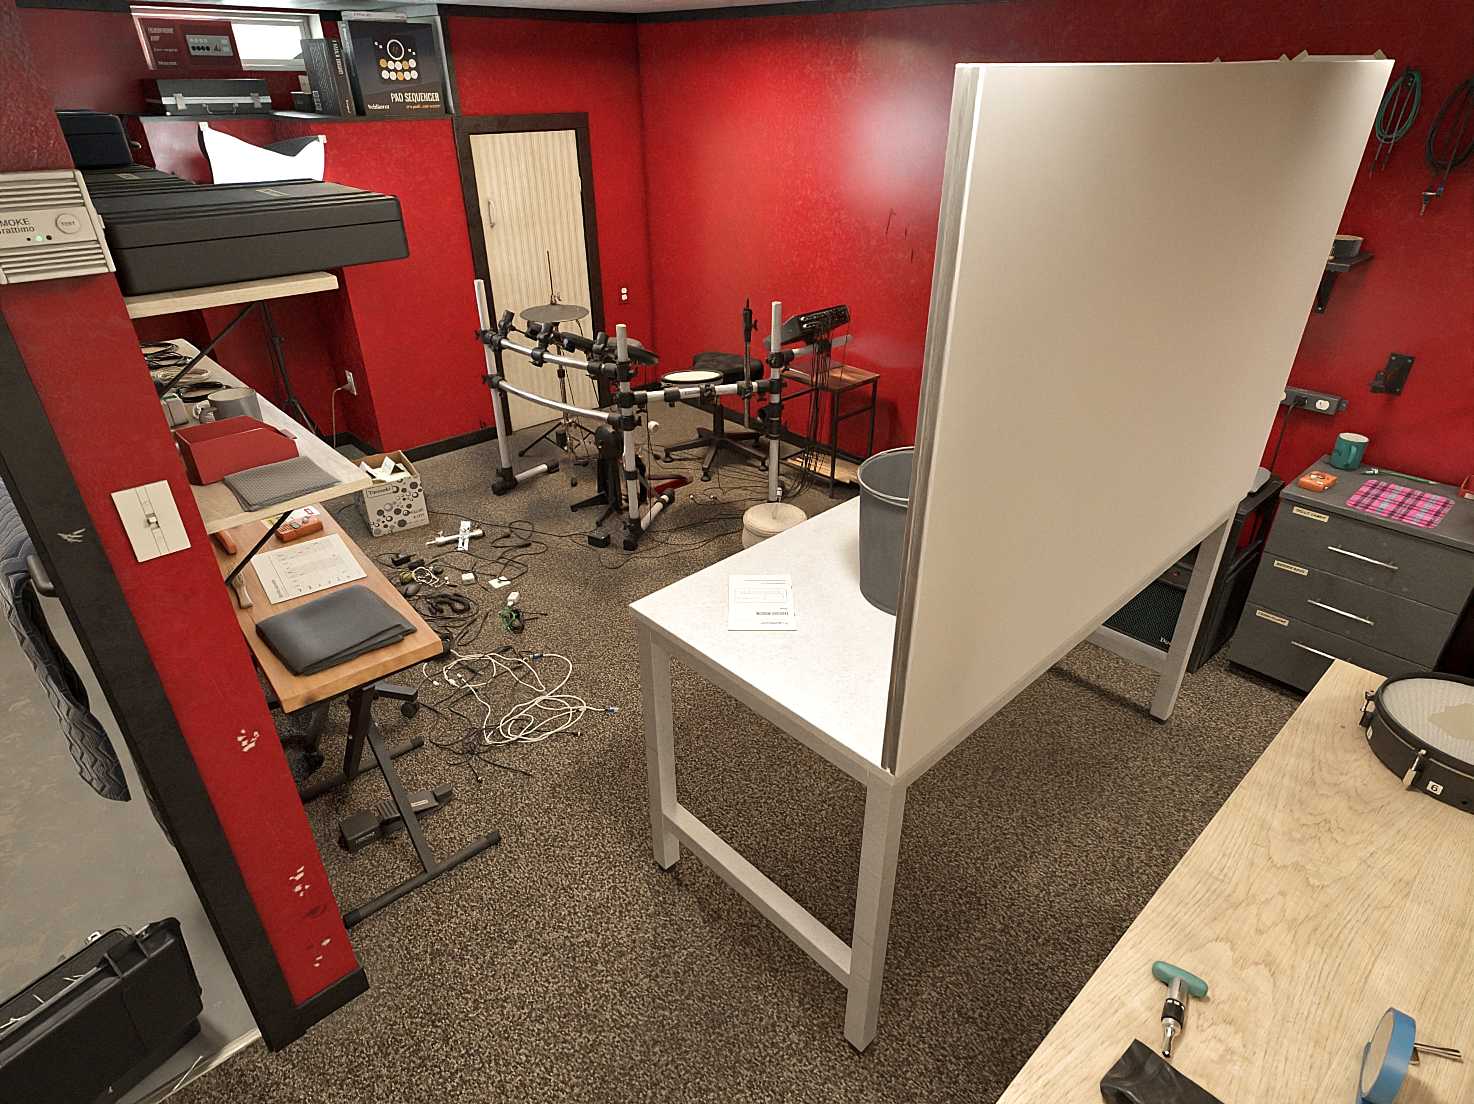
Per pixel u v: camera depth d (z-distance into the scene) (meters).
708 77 4.230
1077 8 2.916
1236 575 2.782
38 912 2.096
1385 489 2.574
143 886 2.158
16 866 2.216
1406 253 2.501
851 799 2.400
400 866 2.205
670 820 2.047
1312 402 2.764
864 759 1.410
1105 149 1.109
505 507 4.013
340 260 1.421
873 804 1.450
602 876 2.174
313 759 2.498
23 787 2.458
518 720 2.696
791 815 2.349
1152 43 2.789
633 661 2.963
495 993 1.902
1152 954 1.097
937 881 2.158
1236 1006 1.038
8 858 2.239
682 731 2.648
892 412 4.091
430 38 3.843
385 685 2.689
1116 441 1.501
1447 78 2.320
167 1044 1.761
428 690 2.828
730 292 4.634
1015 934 2.027
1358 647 2.572
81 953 1.862
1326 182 1.791
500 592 3.358
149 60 3.995
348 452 4.595
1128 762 2.527
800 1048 1.793
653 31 4.399
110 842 2.281
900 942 2.008
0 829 2.324
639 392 3.387
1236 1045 0.997
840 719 1.489
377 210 1.432
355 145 3.768
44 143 1.062
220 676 1.442
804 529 2.107
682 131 4.488
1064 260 1.139
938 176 3.499
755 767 2.511
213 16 4.092
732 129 4.230
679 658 1.754
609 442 3.779
